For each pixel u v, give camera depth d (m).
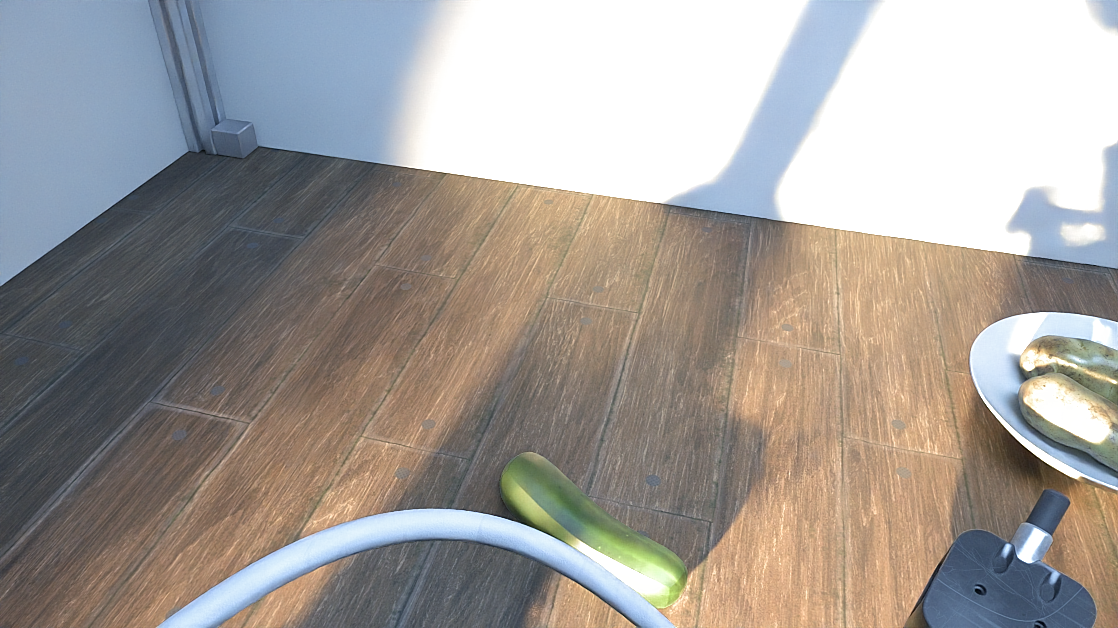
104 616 0.537
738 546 0.590
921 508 0.621
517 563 0.575
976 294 0.845
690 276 0.862
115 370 0.729
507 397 0.710
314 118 1.039
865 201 0.917
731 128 0.907
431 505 0.615
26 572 0.562
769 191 0.939
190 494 0.619
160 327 0.779
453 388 0.718
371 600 0.550
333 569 0.569
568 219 0.951
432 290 0.834
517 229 0.931
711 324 0.797
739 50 0.856
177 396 0.704
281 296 0.821
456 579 0.564
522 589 0.559
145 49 0.966
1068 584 0.281
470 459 0.652
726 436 0.677
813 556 0.584
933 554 0.587
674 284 0.850
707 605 0.551
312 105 1.029
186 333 0.772
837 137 0.883
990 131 0.839
